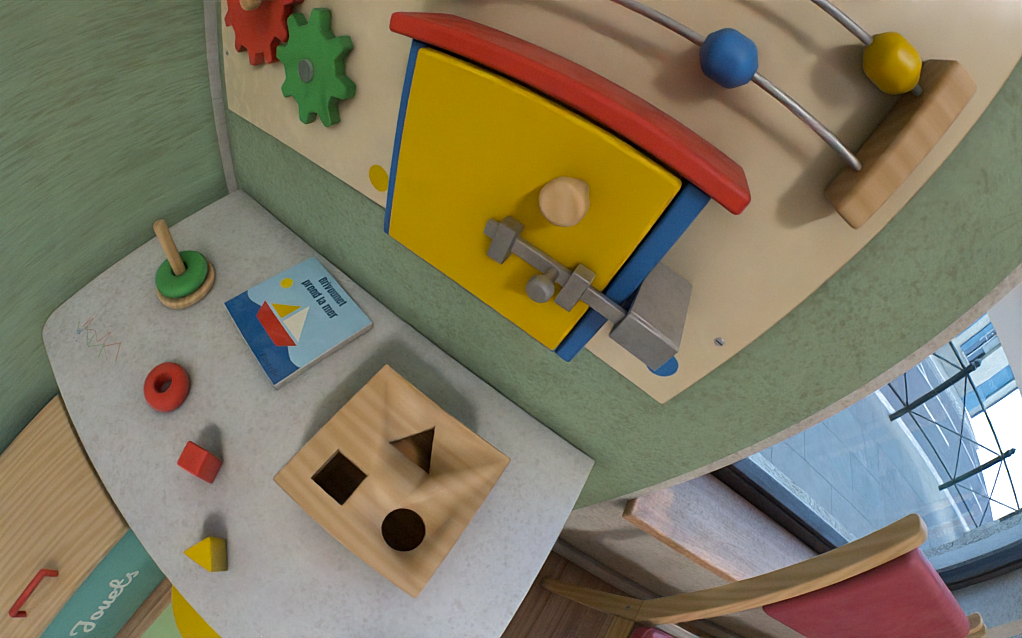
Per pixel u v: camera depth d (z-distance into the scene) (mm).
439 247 260
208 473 293
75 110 220
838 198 127
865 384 198
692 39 128
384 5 212
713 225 203
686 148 138
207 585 243
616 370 331
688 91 162
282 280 467
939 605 122
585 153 162
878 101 98
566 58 186
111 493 244
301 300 460
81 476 309
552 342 258
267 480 332
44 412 317
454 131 192
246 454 339
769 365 248
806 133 135
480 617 316
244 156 494
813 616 226
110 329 340
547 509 411
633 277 203
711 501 510
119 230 391
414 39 174
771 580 267
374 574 314
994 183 68
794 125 137
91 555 257
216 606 234
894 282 150
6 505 201
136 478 268
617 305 205
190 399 345
